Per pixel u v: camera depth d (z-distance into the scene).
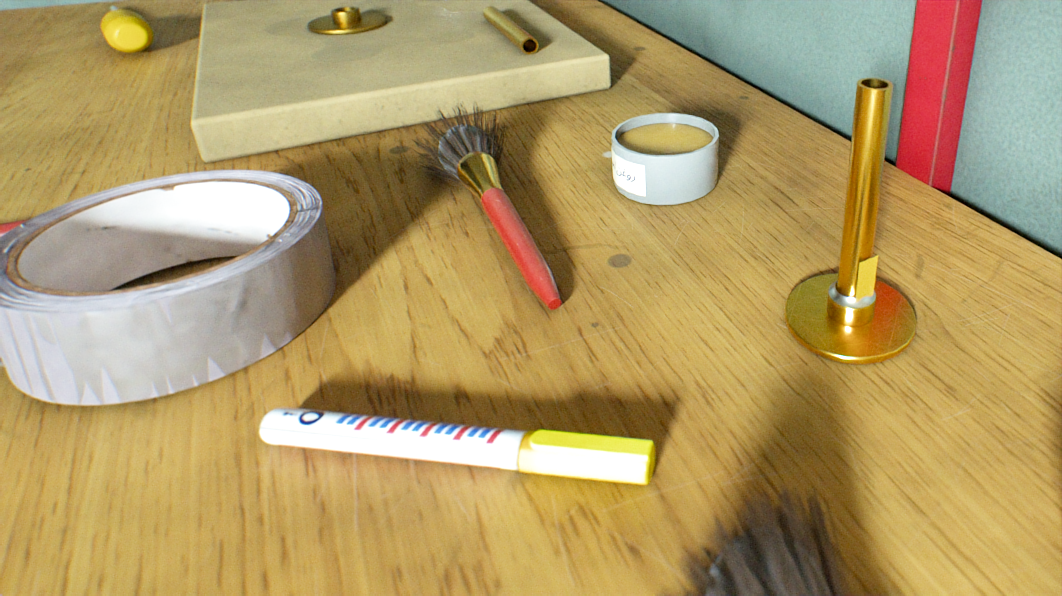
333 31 0.584
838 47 0.522
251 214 0.340
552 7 0.803
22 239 0.280
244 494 0.231
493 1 0.701
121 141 0.461
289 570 0.209
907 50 0.464
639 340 0.304
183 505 0.227
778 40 0.584
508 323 0.312
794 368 0.292
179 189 0.329
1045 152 0.392
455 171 0.409
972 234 0.391
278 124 0.449
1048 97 0.384
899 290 0.342
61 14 0.715
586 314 0.319
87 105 0.512
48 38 0.645
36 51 0.612
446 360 0.290
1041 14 0.377
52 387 0.255
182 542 0.216
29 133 0.467
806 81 0.564
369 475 0.239
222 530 0.220
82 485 0.232
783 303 0.331
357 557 0.213
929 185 0.442
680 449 0.253
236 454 0.245
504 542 0.219
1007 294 0.342
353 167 0.439
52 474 0.236
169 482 0.234
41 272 0.284
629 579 0.210
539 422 0.262
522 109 0.531
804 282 0.339
